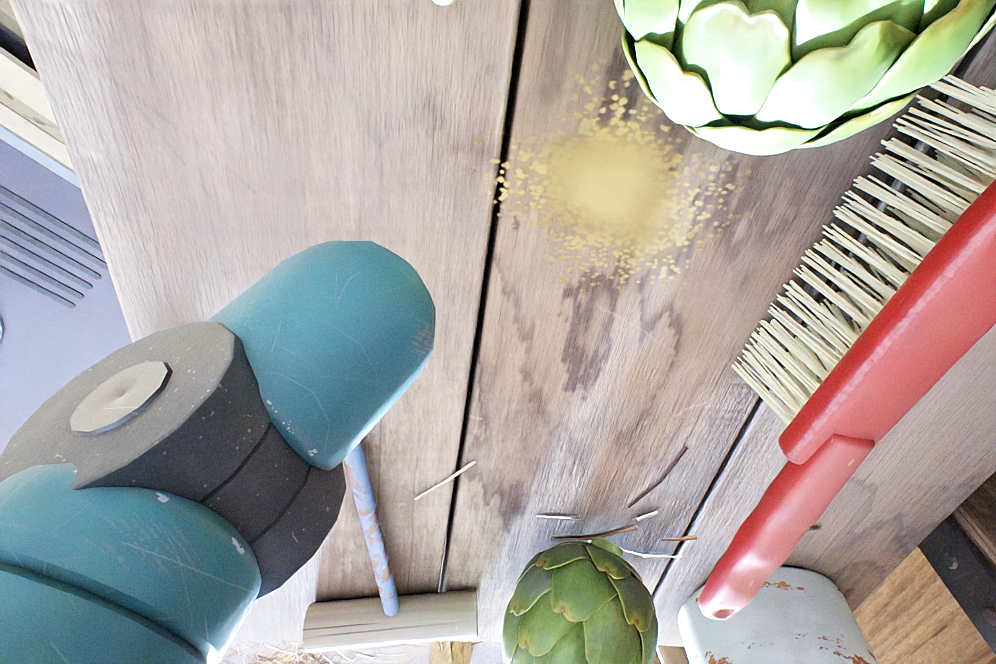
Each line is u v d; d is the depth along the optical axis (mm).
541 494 390
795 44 139
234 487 81
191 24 216
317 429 90
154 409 79
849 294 285
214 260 272
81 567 67
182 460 76
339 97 232
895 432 368
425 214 263
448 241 271
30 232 777
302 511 91
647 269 286
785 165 258
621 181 257
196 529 75
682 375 331
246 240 267
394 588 421
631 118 242
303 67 225
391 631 431
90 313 853
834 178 263
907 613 577
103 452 75
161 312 288
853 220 266
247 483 83
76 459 76
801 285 297
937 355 247
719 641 435
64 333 872
